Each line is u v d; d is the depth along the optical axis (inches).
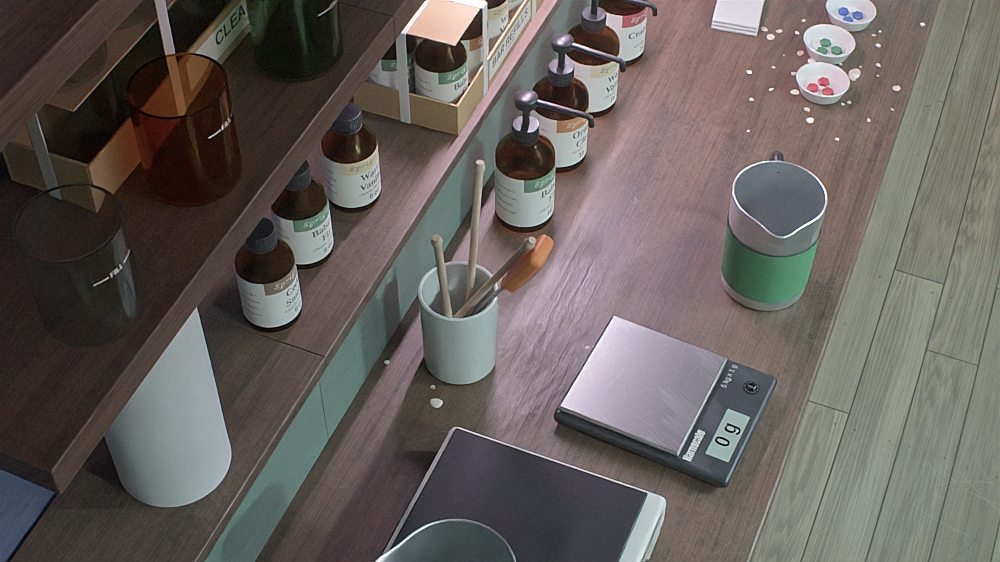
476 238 60.17
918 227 119.18
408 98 64.38
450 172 64.13
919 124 127.92
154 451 48.94
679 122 74.57
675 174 71.94
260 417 54.34
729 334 64.98
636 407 60.77
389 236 60.74
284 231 57.71
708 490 59.33
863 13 80.81
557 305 66.07
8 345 38.81
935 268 116.06
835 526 99.49
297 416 56.64
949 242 118.05
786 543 98.57
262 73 46.58
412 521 55.55
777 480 59.70
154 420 47.70
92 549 50.30
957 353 110.04
